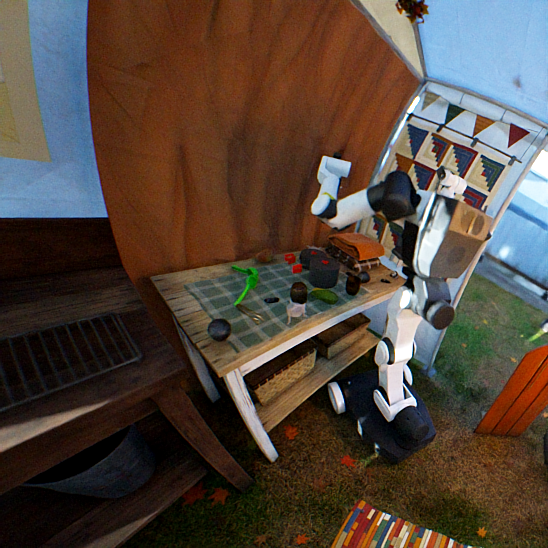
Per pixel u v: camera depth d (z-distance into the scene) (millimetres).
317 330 668
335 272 776
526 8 405
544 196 3788
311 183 689
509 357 2712
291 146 462
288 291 582
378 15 341
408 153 1063
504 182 1233
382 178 1109
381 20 372
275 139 367
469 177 1146
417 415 983
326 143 628
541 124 1052
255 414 374
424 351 1683
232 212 342
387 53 516
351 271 1004
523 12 424
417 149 1056
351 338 1158
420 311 752
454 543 729
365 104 666
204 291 261
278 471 455
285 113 337
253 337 357
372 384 1089
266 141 339
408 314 870
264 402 510
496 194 1261
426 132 1016
